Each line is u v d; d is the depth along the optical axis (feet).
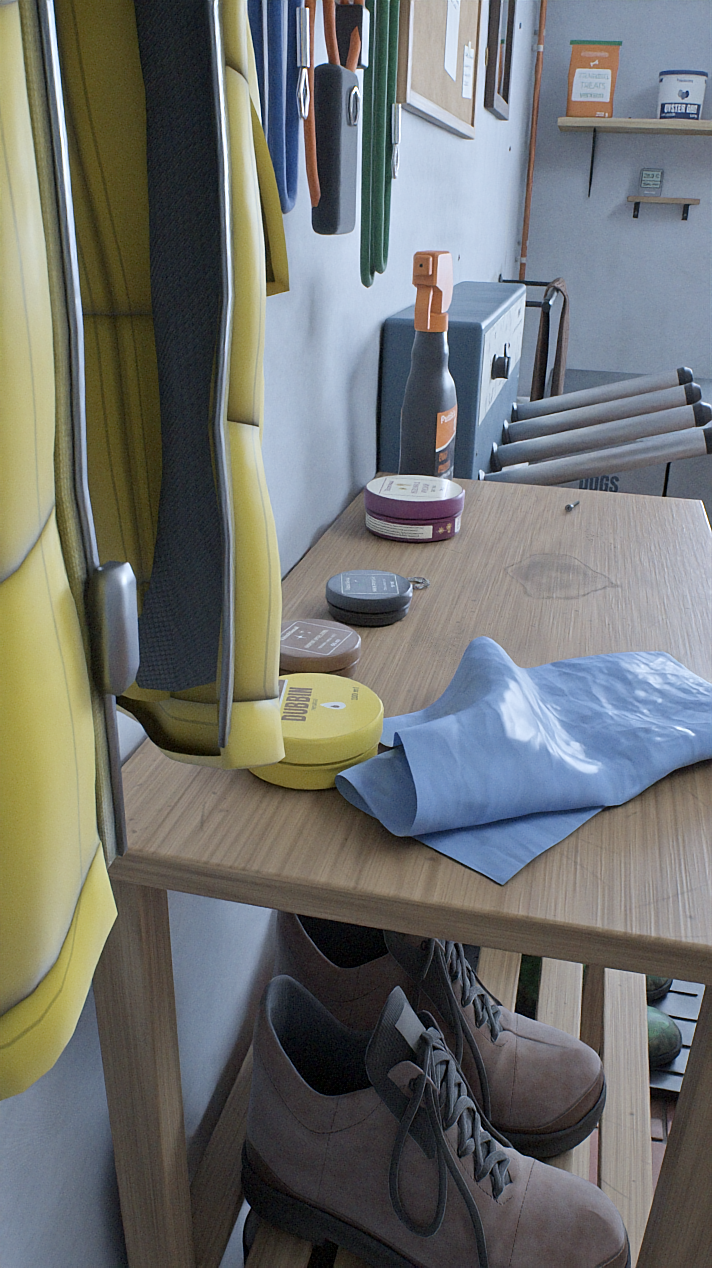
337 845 1.608
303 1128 2.165
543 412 5.645
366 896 1.506
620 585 2.745
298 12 1.778
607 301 9.689
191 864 1.563
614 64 8.565
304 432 2.961
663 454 3.963
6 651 0.571
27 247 0.527
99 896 0.745
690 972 1.423
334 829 1.649
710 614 2.566
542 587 2.714
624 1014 3.017
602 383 9.442
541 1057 2.550
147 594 1.077
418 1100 2.041
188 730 1.183
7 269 0.512
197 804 1.706
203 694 1.142
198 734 1.177
